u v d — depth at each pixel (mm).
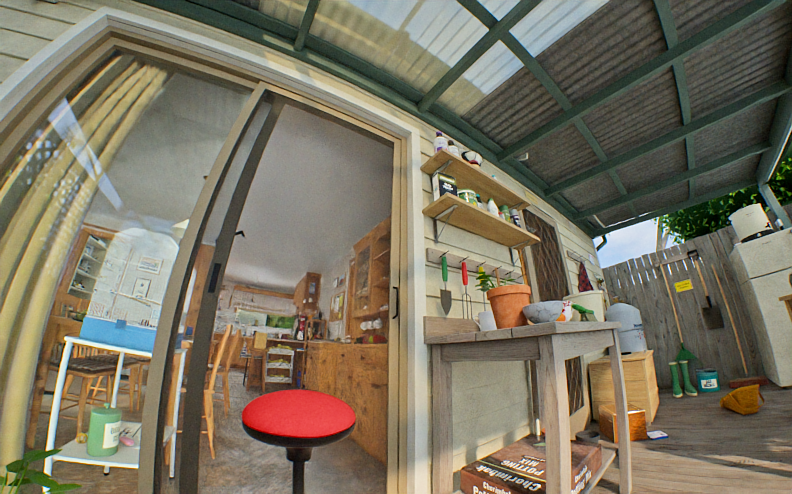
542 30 1044
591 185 2358
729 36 692
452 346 921
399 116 1499
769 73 740
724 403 1090
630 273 2790
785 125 855
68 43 481
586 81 1282
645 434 1135
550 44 1121
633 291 2706
